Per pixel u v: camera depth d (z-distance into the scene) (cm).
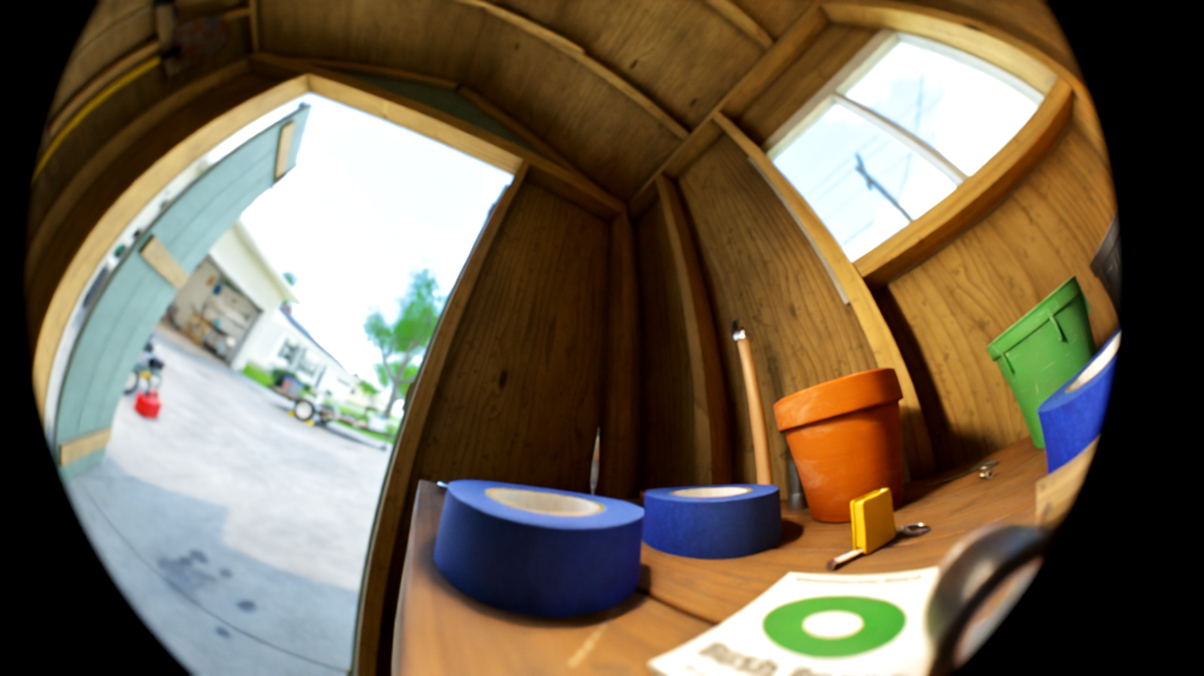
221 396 167.3
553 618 6.1
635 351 88.9
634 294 104.6
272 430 191.8
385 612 21.1
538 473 55.8
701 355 56.3
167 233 29.8
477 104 127.9
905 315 24.1
